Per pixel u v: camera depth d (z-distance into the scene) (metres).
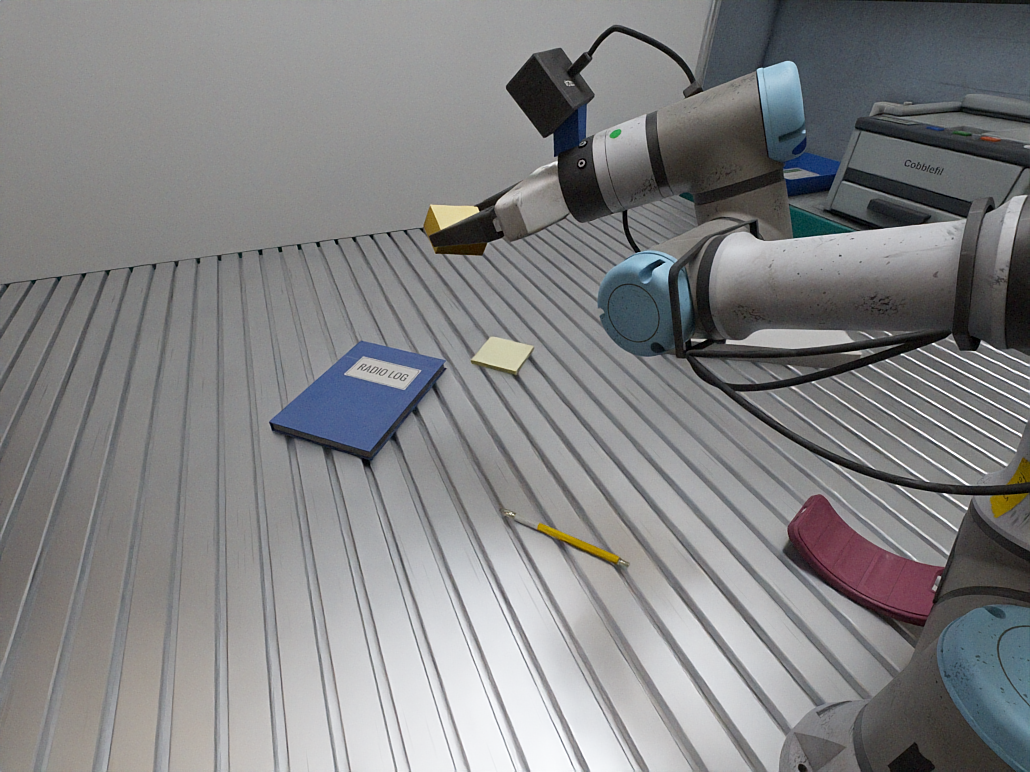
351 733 0.398
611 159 0.381
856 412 0.725
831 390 0.761
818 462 0.641
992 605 0.274
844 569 0.508
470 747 0.392
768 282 0.268
